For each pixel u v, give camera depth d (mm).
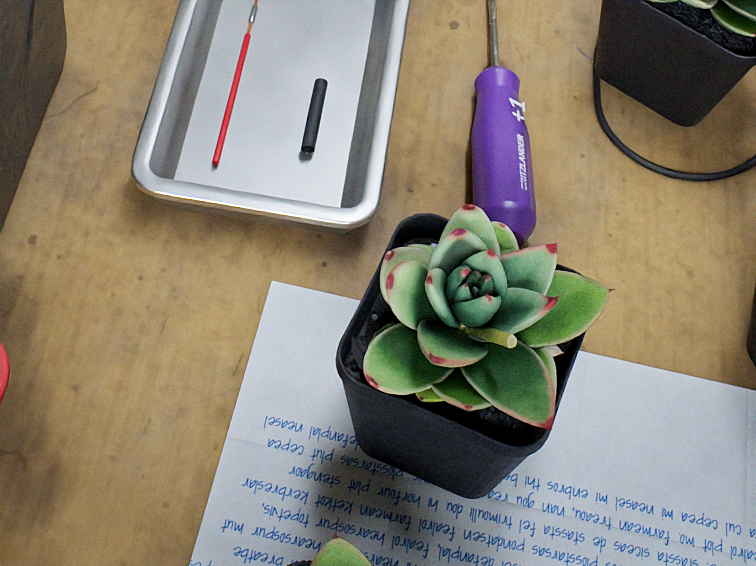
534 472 506
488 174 565
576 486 504
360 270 554
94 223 555
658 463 513
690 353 545
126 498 484
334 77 613
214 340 527
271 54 617
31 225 551
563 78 630
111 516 479
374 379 437
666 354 544
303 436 505
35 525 475
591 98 625
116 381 512
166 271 544
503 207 552
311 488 493
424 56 630
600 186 593
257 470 495
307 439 505
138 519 480
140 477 490
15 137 540
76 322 526
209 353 523
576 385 530
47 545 471
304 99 603
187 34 595
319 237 562
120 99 596
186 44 594
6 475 485
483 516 493
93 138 581
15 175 547
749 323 557
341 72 615
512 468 465
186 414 507
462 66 629
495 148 573
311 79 610
